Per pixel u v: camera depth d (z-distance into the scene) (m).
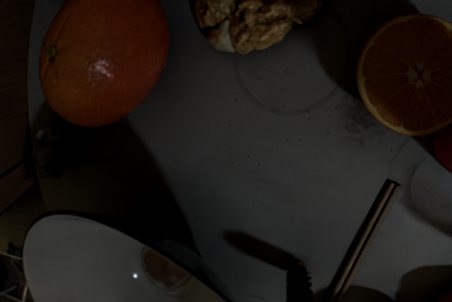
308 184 0.180
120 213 0.121
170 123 0.121
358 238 0.216
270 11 0.103
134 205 0.125
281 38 0.120
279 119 0.153
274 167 0.165
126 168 0.114
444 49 0.142
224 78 0.126
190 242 0.156
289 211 0.182
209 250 0.167
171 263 0.148
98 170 0.101
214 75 0.123
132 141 0.110
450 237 0.255
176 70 0.109
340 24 0.141
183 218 0.148
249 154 0.154
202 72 0.118
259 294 0.201
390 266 0.243
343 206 0.198
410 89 0.147
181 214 0.147
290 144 0.163
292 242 0.194
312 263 0.209
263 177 0.164
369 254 0.228
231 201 0.161
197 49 0.110
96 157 0.097
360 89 0.136
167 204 0.139
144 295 0.137
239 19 0.102
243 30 0.104
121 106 0.070
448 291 0.272
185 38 0.103
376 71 0.135
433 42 0.138
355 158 0.185
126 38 0.055
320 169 0.179
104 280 0.102
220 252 0.172
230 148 0.146
